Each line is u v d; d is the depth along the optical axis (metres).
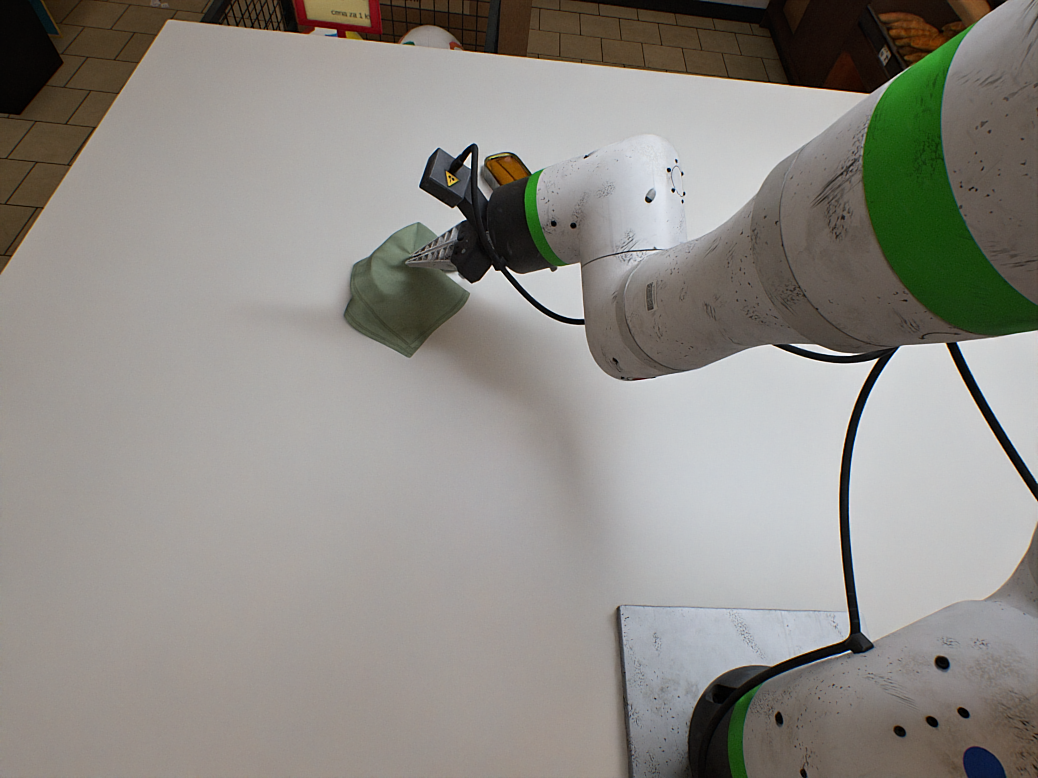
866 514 0.688
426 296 0.779
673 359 0.459
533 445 0.692
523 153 0.984
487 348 0.760
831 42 2.410
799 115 1.133
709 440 0.720
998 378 0.822
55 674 0.521
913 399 0.787
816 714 0.371
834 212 0.248
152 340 0.716
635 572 0.623
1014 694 0.345
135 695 0.519
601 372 0.758
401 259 0.743
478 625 0.579
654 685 0.554
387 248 0.744
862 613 0.611
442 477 0.659
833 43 2.394
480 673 0.556
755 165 1.032
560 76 1.121
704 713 0.527
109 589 0.563
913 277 0.228
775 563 0.644
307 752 0.509
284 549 0.599
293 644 0.553
